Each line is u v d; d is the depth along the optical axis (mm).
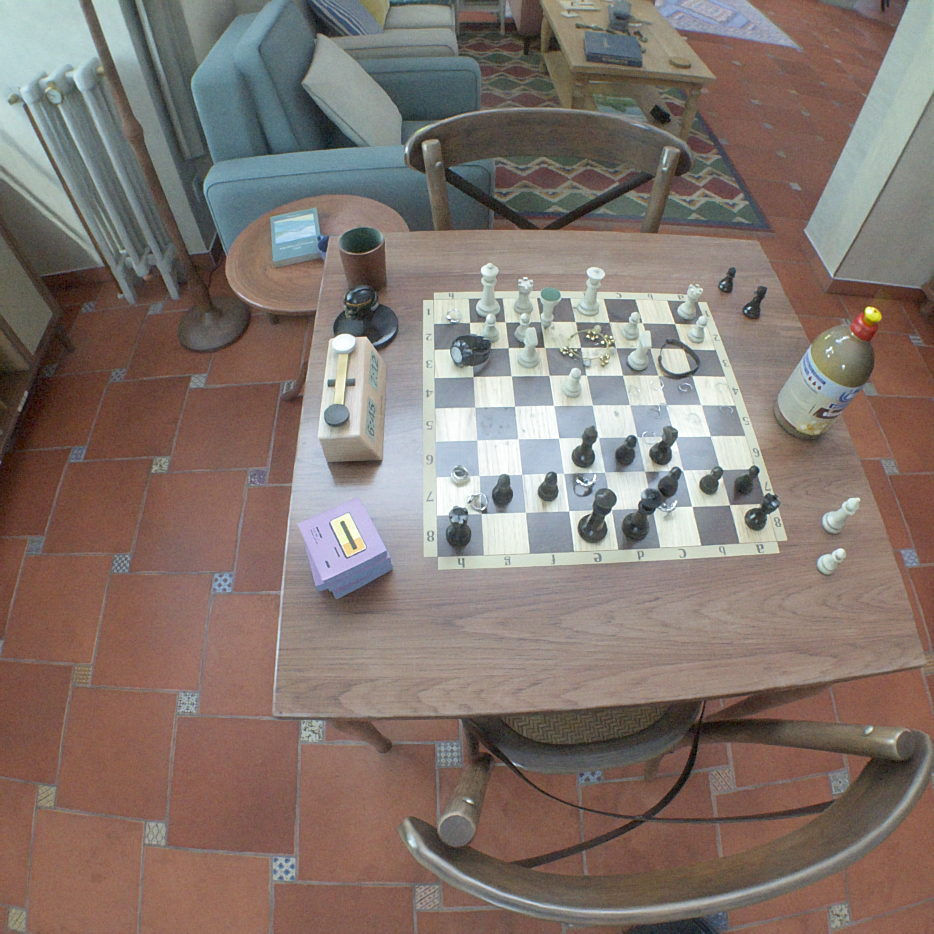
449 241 1004
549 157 2434
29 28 1200
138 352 1873
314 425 809
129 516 1567
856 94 3119
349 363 783
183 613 1433
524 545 723
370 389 785
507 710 627
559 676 645
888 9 4626
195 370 1826
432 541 725
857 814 467
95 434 1707
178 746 1271
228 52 1289
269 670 1368
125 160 1541
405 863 1161
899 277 1947
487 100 2723
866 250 1848
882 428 1730
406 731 1304
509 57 3032
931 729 1262
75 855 1127
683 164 989
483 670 649
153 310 1974
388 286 946
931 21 1210
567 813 1213
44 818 1163
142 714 1304
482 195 1107
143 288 2037
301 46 1410
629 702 630
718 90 2929
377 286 928
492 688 639
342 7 1875
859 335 649
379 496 755
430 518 740
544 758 856
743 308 926
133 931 1055
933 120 1368
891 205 1666
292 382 1795
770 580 698
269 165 1392
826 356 685
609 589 695
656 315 918
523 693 636
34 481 1624
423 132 961
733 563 710
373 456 766
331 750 1280
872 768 518
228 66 1239
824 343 689
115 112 1440
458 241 1004
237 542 1534
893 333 1956
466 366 847
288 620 675
